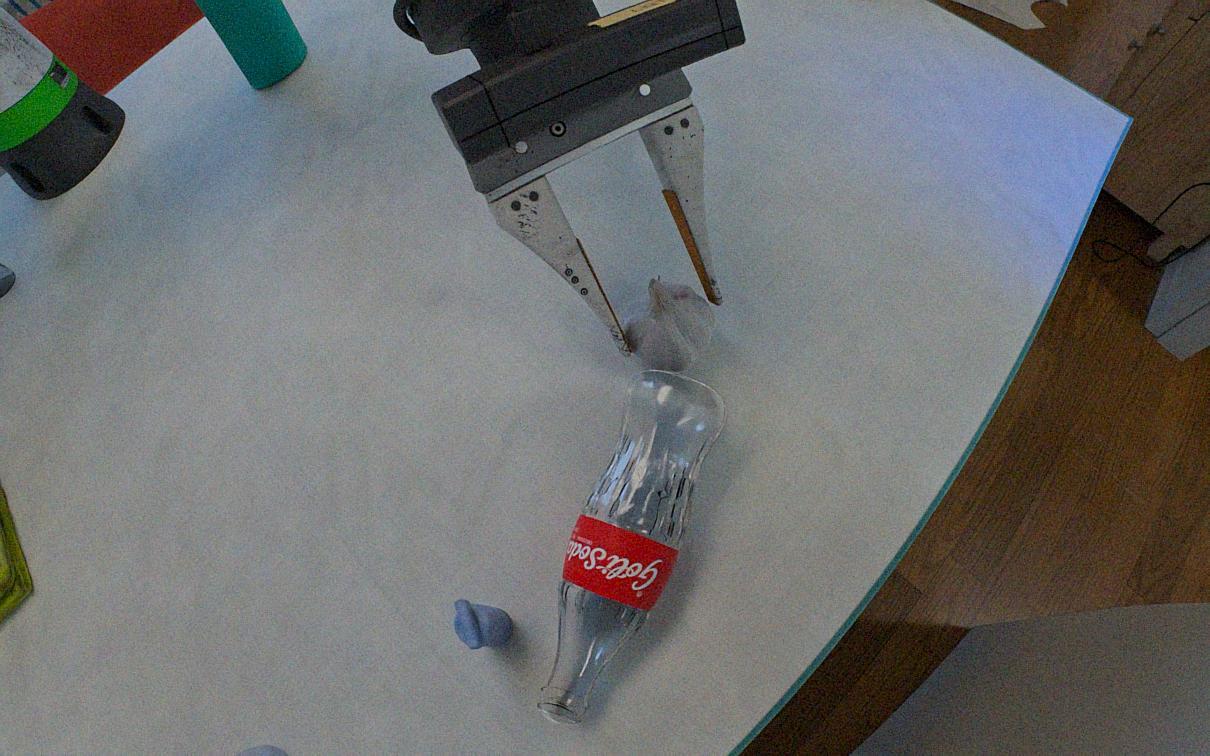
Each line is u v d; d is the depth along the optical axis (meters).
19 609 0.333
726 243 0.386
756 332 0.360
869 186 0.395
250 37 0.462
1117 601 0.881
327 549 0.334
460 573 0.322
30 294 0.465
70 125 0.495
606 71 0.212
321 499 0.346
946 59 0.446
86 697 0.304
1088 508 0.959
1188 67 0.846
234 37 0.455
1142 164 1.019
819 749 0.875
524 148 0.272
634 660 0.296
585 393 0.356
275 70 0.508
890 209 0.386
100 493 0.364
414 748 0.286
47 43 0.795
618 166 0.420
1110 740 0.386
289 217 0.440
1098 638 0.516
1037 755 0.446
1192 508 0.922
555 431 0.349
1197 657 0.381
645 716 0.284
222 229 0.448
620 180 0.414
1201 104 0.867
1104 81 1.405
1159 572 0.886
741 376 0.350
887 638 0.934
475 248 0.404
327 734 0.290
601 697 0.290
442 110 0.198
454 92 0.204
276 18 0.470
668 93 0.283
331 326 0.393
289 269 0.419
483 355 0.372
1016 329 0.343
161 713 0.298
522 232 0.290
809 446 0.330
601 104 0.275
